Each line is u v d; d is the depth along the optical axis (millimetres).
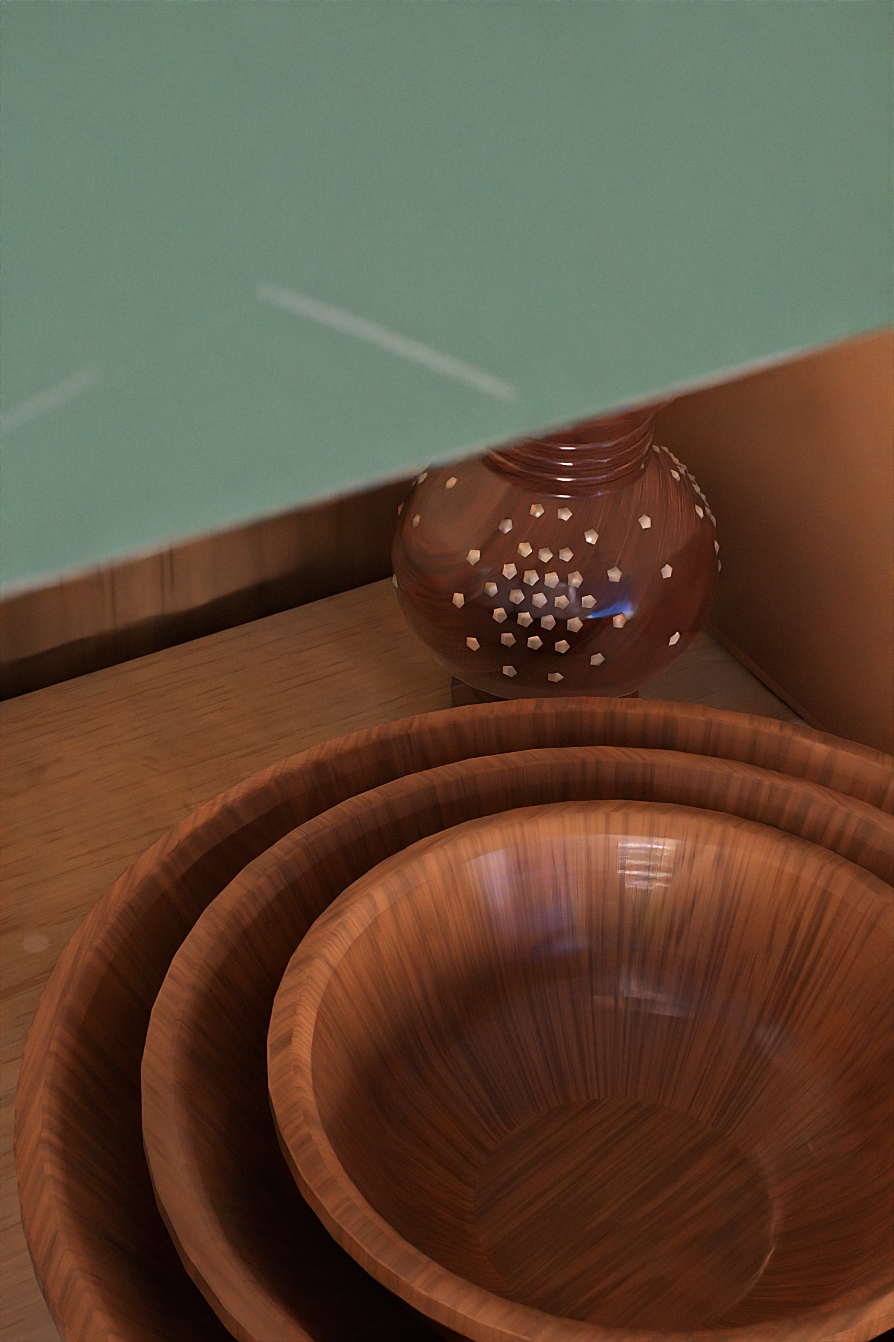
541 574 637
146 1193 509
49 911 639
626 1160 538
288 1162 474
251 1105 516
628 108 112
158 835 663
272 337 109
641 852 549
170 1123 482
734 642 725
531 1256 517
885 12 117
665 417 721
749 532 701
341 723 702
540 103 109
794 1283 505
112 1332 450
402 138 107
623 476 640
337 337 111
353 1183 469
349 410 114
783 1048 544
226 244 105
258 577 753
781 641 703
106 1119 508
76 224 100
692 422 709
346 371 112
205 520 113
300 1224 512
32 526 108
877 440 636
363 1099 513
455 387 116
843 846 560
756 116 117
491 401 118
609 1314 506
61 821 666
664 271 119
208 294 106
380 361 113
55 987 517
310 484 115
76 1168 488
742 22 113
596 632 641
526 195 112
